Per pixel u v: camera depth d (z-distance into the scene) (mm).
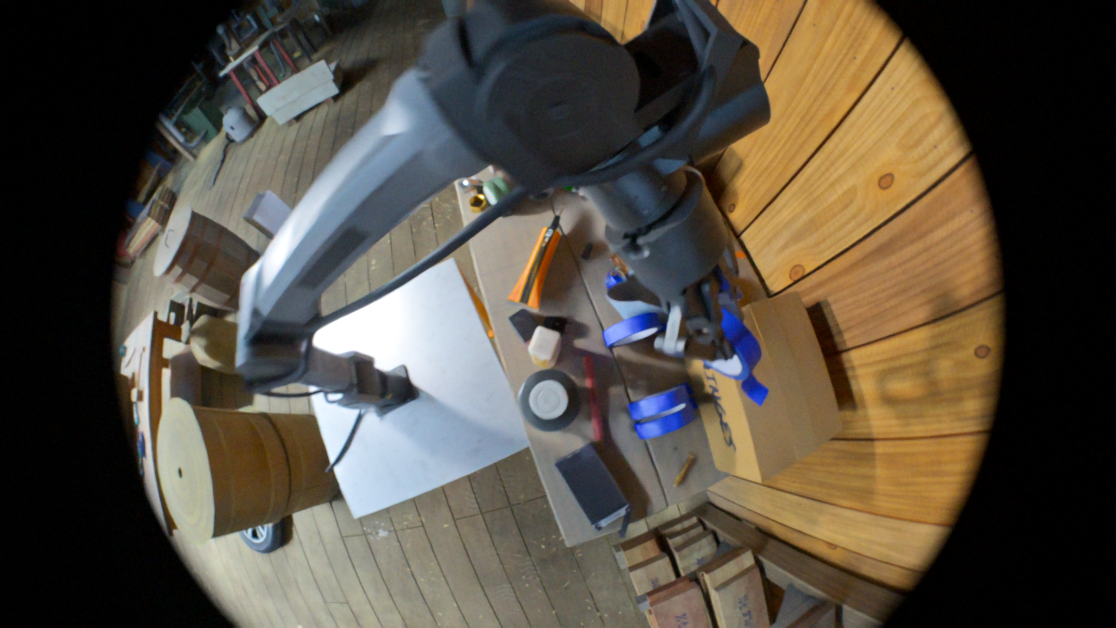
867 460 368
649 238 162
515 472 1218
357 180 99
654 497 456
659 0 92
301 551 1008
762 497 757
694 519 1032
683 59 93
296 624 817
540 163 106
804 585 422
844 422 429
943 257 192
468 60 73
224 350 1124
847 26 173
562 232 608
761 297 570
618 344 518
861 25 152
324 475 1034
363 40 2596
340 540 1061
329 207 104
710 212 158
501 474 1214
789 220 467
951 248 175
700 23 80
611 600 1026
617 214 163
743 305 563
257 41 1416
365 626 901
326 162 1793
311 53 2697
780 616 392
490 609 1002
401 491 494
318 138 1902
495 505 1170
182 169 2108
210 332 1042
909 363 276
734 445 398
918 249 230
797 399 369
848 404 417
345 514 1111
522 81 72
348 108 2016
